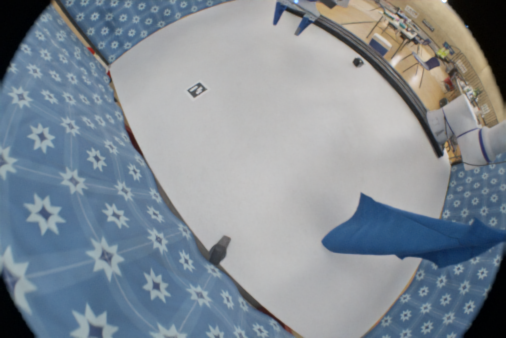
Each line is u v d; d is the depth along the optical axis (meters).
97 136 0.230
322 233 0.390
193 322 0.150
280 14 0.236
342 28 0.543
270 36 0.536
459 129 0.241
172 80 0.483
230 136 0.437
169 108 0.458
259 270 0.373
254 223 0.396
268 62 0.496
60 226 0.076
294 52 0.513
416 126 0.466
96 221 0.136
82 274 0.072
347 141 0.439
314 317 0.339
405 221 0.174
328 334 0.320
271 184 0.413
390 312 0.303
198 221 0.395
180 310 0.158
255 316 0.311
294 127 0.444
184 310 0.163
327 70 0.497
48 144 0.091
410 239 0.148
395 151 0.437
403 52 1.796
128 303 0.105
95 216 0.140
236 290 0.349
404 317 0.227
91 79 0.314
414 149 0.442
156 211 0.323
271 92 0.467
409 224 0.163
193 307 0.181
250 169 0.420
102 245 0.119
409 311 0.229
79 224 0.105
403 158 0.433
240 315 0.270
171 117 0.451
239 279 0.368
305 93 0.469
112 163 0.246
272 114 0.451
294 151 0.430
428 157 0.438
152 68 0.503
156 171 0.419
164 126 0.445
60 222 0.079
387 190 0.410
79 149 0.159
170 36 0.554
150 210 0.301
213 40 0.530
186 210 0.400
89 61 0.324
